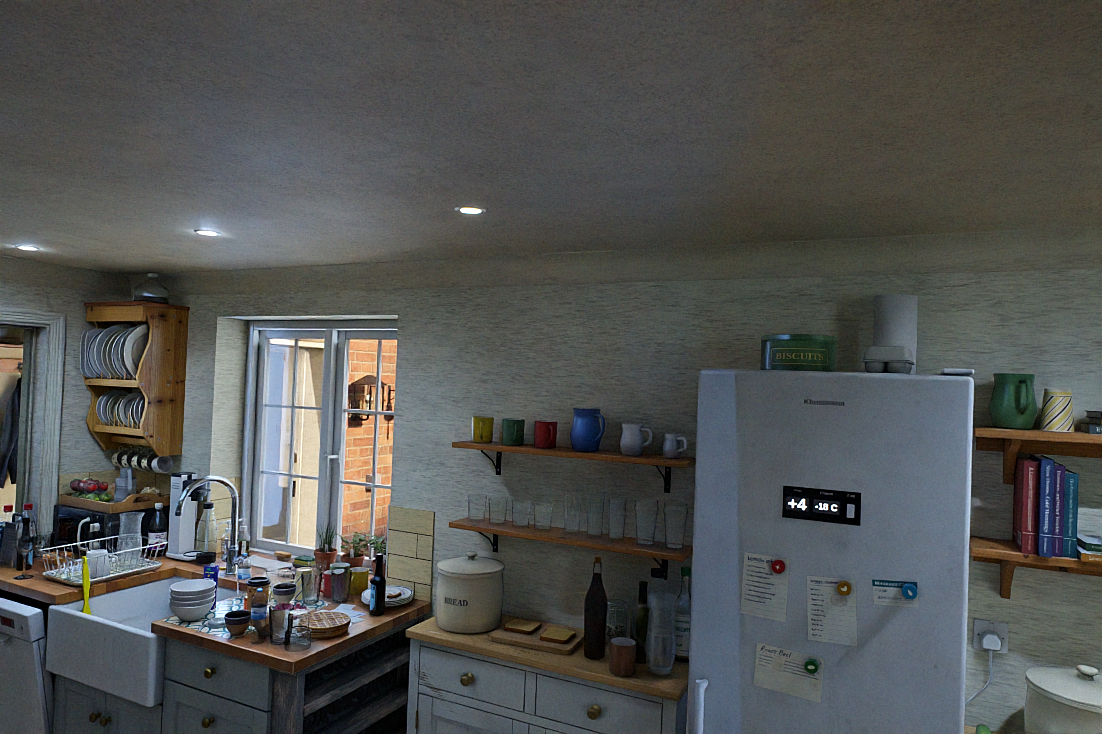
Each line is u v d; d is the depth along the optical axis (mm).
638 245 2389
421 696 2513
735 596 1730
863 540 1610
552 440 2537
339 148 1488
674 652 2220
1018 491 1935
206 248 2778
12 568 3129
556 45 997
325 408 3417
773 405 1706
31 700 2819
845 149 1375
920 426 1567
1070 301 1989
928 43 951
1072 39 926
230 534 3181
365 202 1942
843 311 2247
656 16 908
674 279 2488
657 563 2486
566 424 2657
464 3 895
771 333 2342
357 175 1683
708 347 2432
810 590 1655
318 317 3316
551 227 2164
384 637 2688
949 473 1540
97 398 3618
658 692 2123
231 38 1014
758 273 2361
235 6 924
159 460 3574
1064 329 1993
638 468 2528
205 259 3056
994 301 2069
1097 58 974
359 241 2510
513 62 1055
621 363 2569
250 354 3651
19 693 2854
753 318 2369
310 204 1990
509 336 2776
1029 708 1818
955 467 1535
